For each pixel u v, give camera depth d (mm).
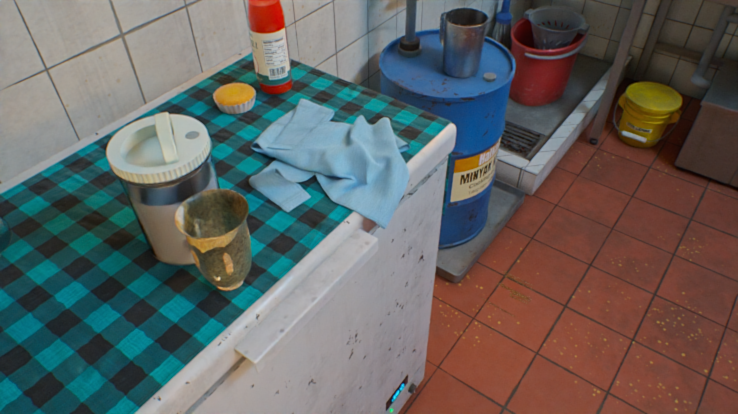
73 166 872
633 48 2532
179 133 665
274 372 782
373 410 1242
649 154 2222
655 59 2503
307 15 1436
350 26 1602
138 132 678
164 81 1165
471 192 1729
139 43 1083
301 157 858
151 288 702
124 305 684
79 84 1020
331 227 774
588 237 1910
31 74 945
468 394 1508
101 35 1015
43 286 706
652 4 2384
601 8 2515
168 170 618
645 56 2463
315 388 924
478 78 1550
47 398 599
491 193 2062
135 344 645
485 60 1618
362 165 825
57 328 662
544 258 1845
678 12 2343
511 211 1945
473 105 1494
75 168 868
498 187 2078
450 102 1478
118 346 643
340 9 1534
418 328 1263
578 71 2571
